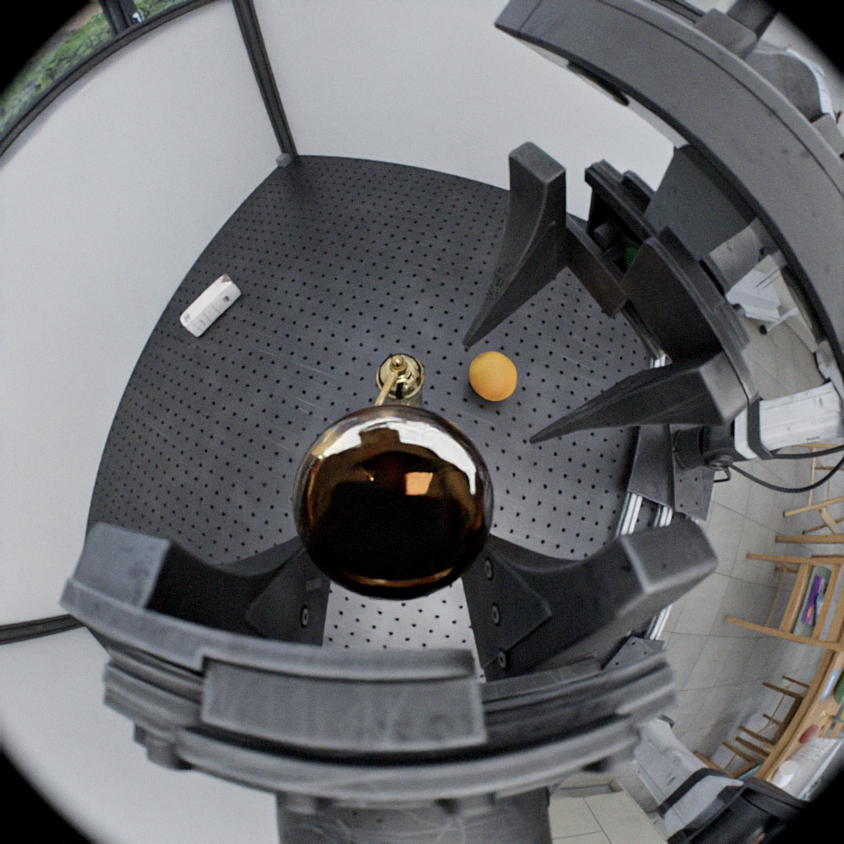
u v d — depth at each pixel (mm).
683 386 85
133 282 405
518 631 72
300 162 612
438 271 526
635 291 107
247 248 542
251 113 421
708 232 57
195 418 465
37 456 271
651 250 75
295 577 83
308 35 267
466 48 282
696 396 80
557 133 401
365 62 340
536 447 463
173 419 464
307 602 92
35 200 117
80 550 387
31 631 174
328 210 562
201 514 431
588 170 81
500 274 141
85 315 322
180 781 173
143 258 402
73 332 307
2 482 184
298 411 470
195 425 462
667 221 69
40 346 241
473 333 176
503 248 131
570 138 400
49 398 286
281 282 521
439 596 416
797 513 1019
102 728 155
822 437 170
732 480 1181
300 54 315
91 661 279
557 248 137
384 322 503
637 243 102
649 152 343
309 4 189
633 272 97
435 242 541
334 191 576
